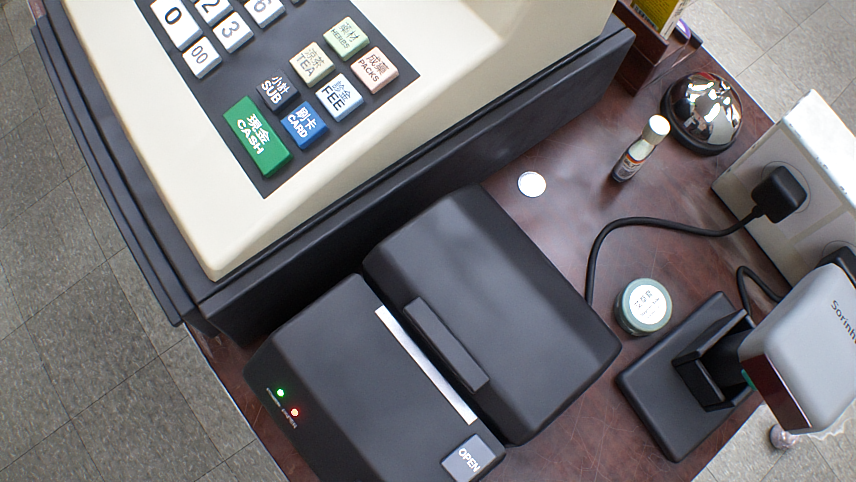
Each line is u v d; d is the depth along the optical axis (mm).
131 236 373
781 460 1342
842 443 1363
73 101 402
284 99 338
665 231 499
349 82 341
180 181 344
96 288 1383
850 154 393
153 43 370
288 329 329
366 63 336
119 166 372
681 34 504
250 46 356
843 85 1834
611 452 429
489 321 322
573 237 491
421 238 336
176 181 344
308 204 344
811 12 1960
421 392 322
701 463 429
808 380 252
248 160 339
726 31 1853
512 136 447
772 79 1796
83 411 1270
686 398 432
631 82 535
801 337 258
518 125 434
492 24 336
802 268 463
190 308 355
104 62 373
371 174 369
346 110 332
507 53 352
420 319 315
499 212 358
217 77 355
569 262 483
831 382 251
